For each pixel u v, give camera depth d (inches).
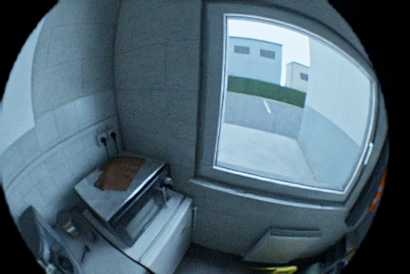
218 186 31.13
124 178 25.05
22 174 8.90
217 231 40.39
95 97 26.87
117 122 35.94
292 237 24.96
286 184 24.98
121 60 27.32
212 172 31.22
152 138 33.35
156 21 20.17
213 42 19.61
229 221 35.84
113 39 24.82
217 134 26.95
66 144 21.22
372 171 9.37
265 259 34.14
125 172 26.64
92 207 17.59
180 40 20.91
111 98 31.74
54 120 17.55
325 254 23.64
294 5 8.75
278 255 30.49
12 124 3.54
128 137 37.04
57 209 18.20
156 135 32.43
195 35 19.58
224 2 15.18
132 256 19.19
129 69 27.61
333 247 20.49
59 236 13.47
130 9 19.75
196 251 47.56
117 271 13.71
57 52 12.23
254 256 34.66
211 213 37.01
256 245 33.77
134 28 22.28
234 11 15.16
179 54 22.29
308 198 24.40
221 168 30.27
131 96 30.62
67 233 16.29
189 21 18.47
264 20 14.42
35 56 6.64
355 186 14.96
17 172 7.49
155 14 19.34
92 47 20.46
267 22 14.72
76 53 17.23
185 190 36.67
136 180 25.06
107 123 31.96
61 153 20.50
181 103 26.54
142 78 27.38
